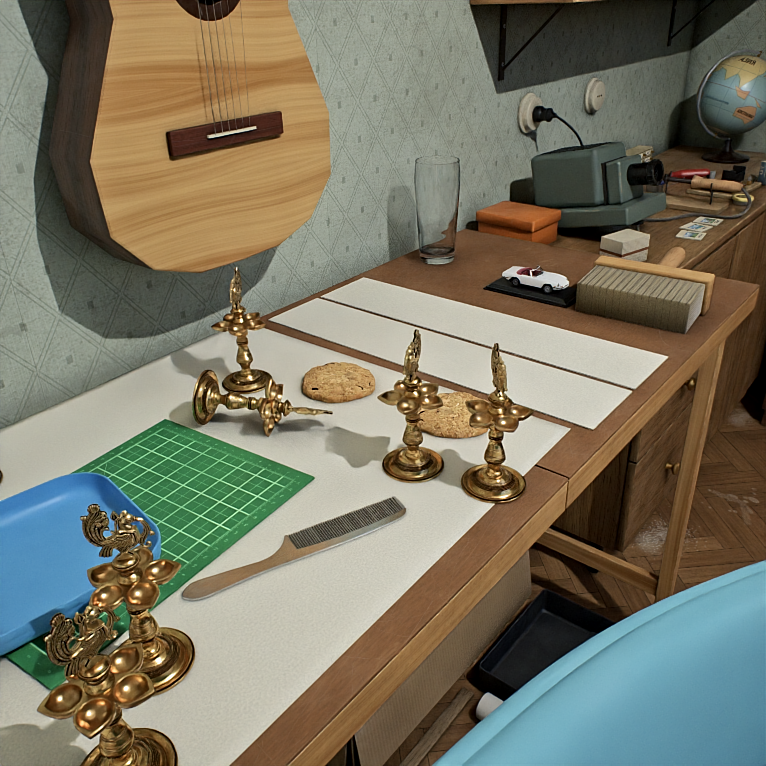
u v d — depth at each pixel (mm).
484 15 1406
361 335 1040
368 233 1320
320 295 1186
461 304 1128
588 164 1458
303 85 944
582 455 761
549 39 1612
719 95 2004
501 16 1444
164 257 853
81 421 856
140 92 774
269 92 905
